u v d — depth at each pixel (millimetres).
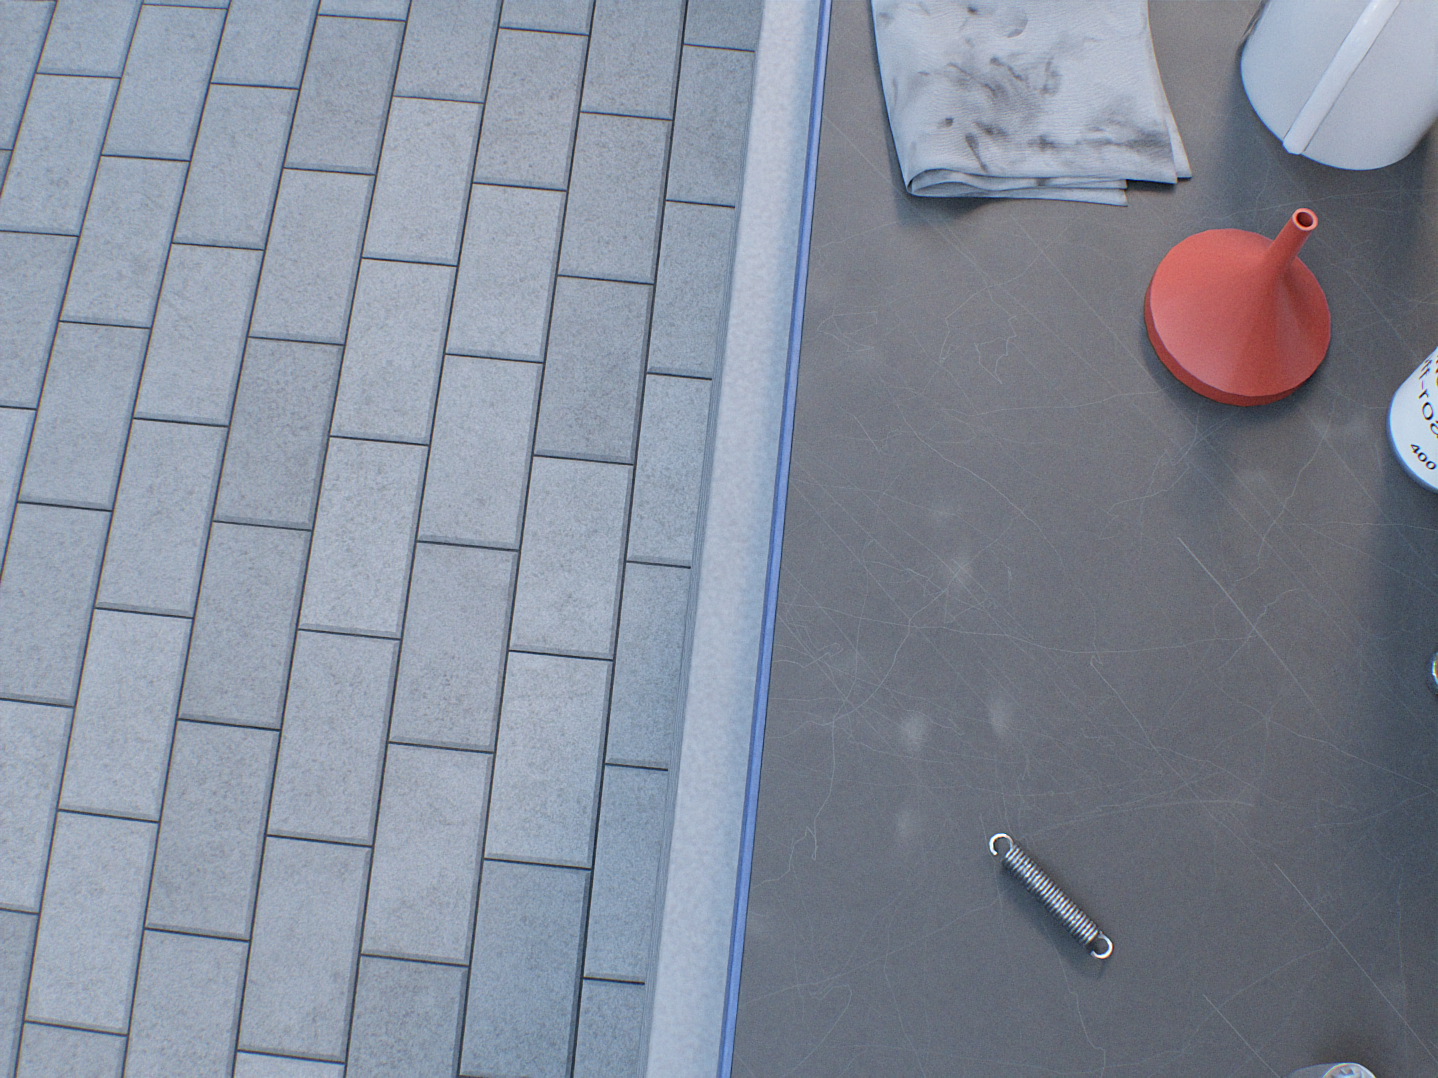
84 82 1912
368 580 1743
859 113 897
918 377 851
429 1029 1607
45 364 1802
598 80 1943
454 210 1880
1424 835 791
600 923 1648
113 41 1931
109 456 1769
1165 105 909
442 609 1738
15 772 1660
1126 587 822
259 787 1670
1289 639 818
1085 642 812
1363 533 838
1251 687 809
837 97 899
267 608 1727
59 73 1919
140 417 1789
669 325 1849
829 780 785
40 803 1652
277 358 1814
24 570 1726
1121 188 891
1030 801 787
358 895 1643
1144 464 843
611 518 1777
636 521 1778
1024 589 819
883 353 854
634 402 1820
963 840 780
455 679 1716
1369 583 830
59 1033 1583
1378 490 846
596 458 1801
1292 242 784
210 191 1873
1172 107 910
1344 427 856
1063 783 790
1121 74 911
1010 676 805
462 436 1797
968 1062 748
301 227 1865
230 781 1670
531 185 1898
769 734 790
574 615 1743
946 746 793
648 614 1748
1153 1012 759
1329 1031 759
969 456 839
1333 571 830
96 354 1805
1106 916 772
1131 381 857
